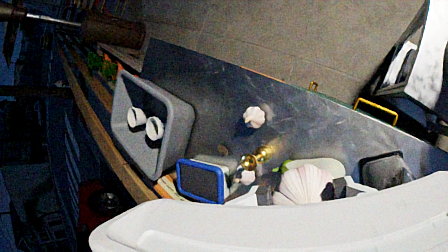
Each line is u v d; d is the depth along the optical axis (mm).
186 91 681
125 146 675
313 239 58
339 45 1130
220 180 508
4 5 948
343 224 60
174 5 2104
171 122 520
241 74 557
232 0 1635
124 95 767
